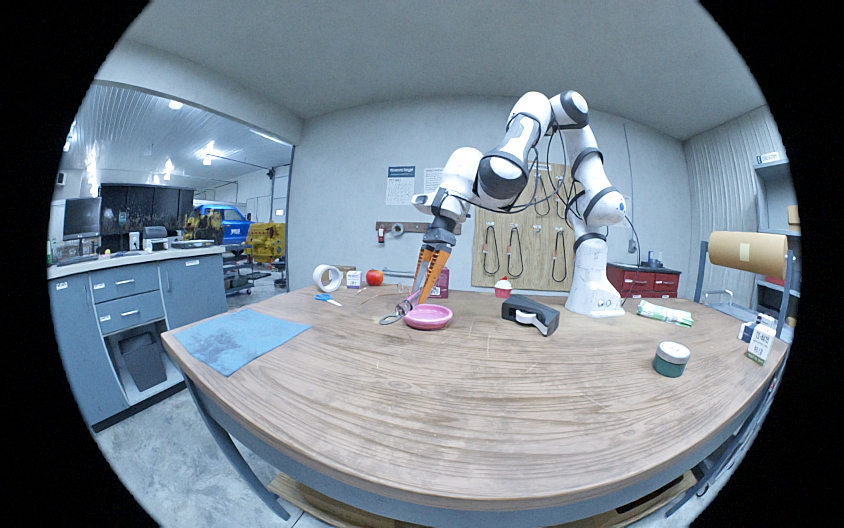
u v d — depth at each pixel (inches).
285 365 12.07
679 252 65.53
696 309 18.50
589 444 6.05
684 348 8.52
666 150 61.58
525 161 15.88
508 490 4.87
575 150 22.37
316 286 30.55
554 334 18.54
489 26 40.89
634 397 7.97
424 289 18.65
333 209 100.24
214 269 48.38
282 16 29.73
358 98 86.20
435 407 10.05
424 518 6.89
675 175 61.87
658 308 20.58
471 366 14.08
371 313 23.54
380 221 94.98
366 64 61.96
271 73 55.49
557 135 76.29
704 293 22.82
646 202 69.08
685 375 7.44
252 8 21.57
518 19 35.43
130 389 15.30
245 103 61.24
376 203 95.46
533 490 4.61
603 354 13.70
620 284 61.37
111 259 15.01
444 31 45.47
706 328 12.08
